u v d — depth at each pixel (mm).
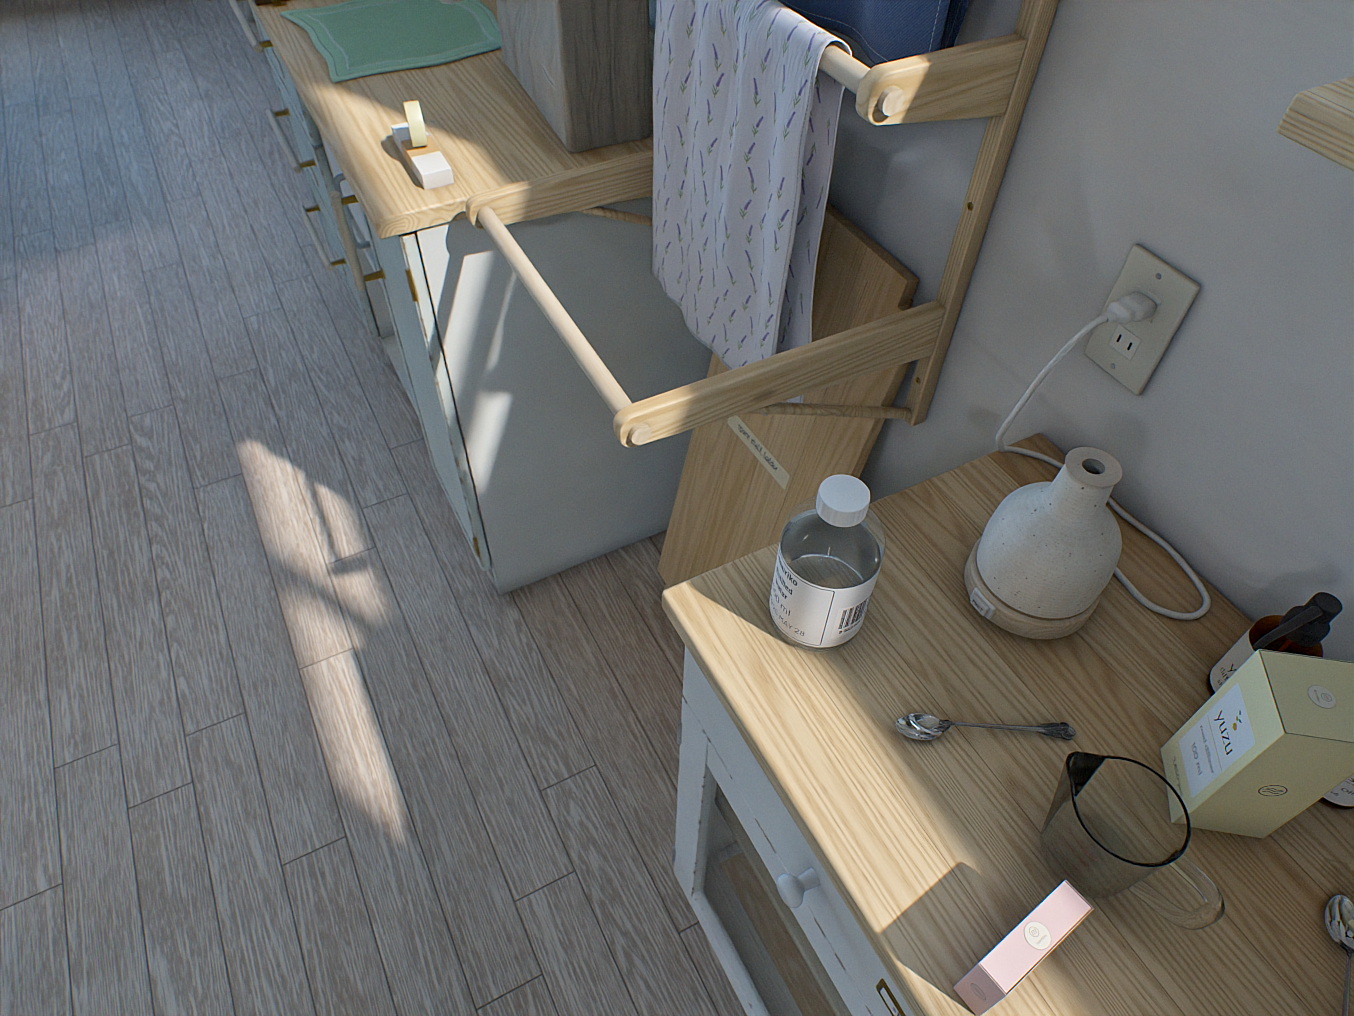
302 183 2806
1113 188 763
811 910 773
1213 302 718
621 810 1501
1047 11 746
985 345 973
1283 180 638
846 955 730
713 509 1529
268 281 2466
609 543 1837
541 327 1362
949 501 871
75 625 1728
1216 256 702
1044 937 553
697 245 1098
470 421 1427
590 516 1745
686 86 999
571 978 1333
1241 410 729
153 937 1363
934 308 972
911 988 591
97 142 2961
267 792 1515
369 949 1356
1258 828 646
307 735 1584
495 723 1603
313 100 1323
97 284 2448
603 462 1651
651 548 1868
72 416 2108
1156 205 733
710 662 750
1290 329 670
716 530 1536
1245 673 599
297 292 2435
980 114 794
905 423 1159
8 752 1556
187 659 1682
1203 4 645
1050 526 702
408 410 2134
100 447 2042
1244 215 671
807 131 889
